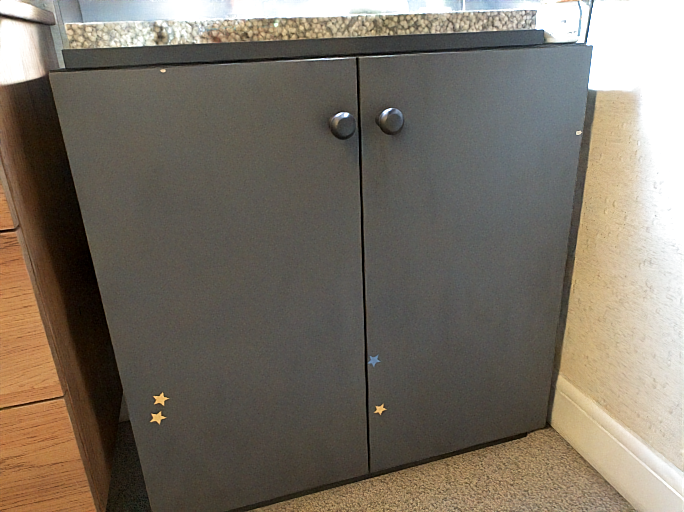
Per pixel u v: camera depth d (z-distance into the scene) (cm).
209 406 75.9
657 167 74.8
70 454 65.8
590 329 92.9
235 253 68.9
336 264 73.8
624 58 77.5
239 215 67.3
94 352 81.1
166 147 61.9
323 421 82.7
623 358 86.4
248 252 69.4
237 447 79.8
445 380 87.0
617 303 85.9
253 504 89.4
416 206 74.2
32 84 69.0
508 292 84.4
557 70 73.1
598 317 90.6
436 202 74.9
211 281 69.3
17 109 61.1
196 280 68.7
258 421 79.2
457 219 76.9
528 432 104.6
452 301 81.8
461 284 81.2
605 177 84.4
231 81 61.5
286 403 79.5
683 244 72.5
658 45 71.8
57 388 62.3
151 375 71.6
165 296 68.2
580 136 78.0
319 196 69.5
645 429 84.0
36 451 64.4
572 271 95.3
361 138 68.4
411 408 87.0
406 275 77.7
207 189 65.0
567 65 73.3
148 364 70.9
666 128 72.5
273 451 82.0
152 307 68.3
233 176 65.4
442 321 82.6
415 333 81.9
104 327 91.3
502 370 89.9
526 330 88.3
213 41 61.0
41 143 69.1
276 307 73.4
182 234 66.1
